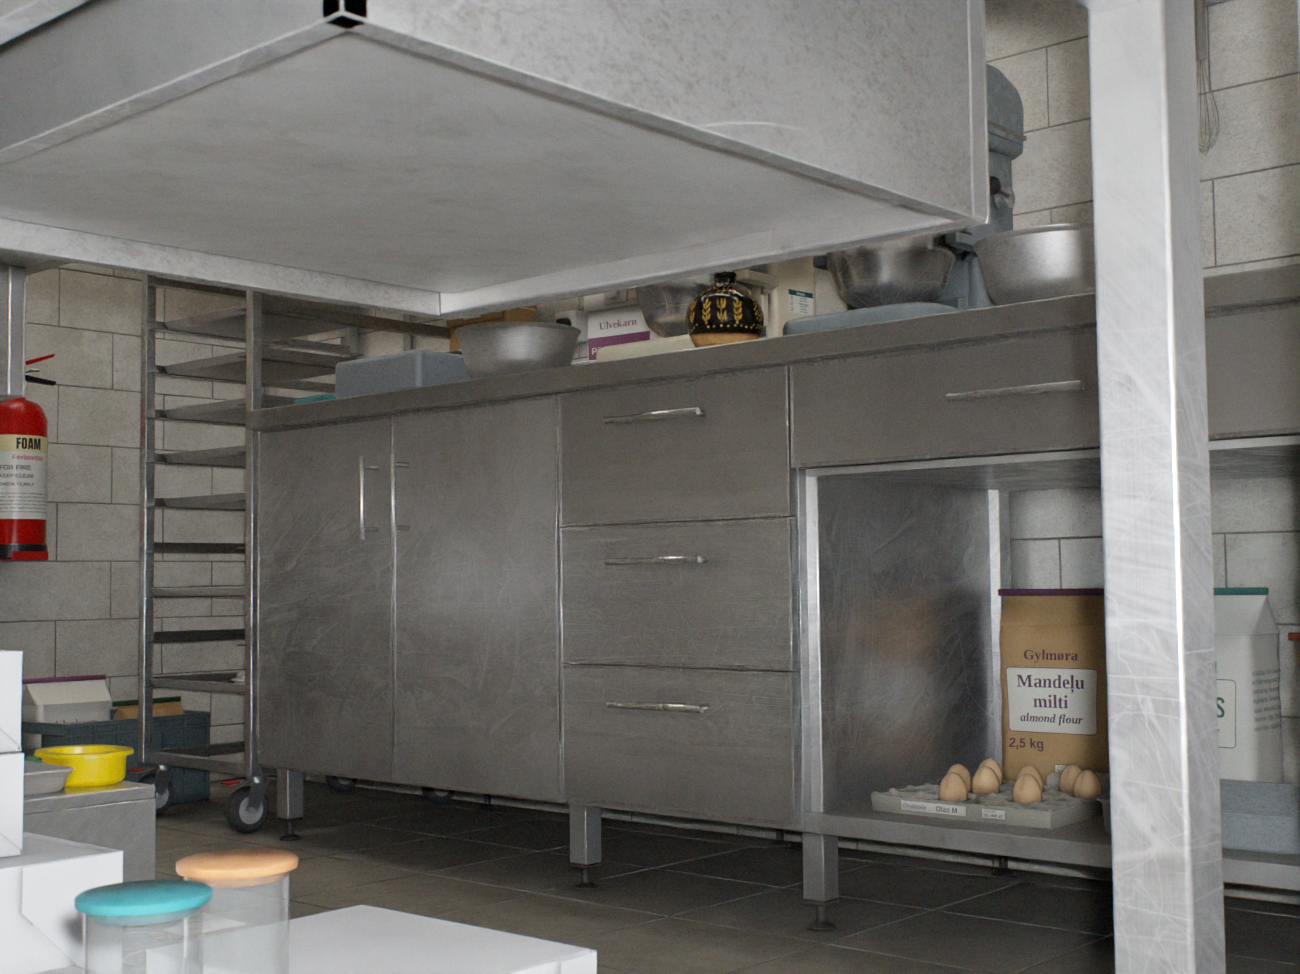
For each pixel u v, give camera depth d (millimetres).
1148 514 753
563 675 2693
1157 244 755
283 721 3224
